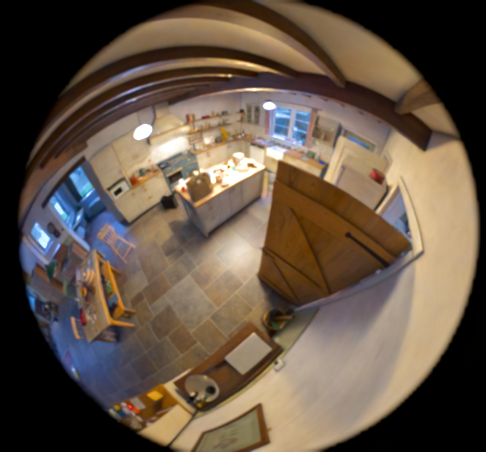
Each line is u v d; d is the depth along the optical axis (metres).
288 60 0.412
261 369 0.846
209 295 2.094
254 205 3.384
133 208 2.808
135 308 1.771
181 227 2.952
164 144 2.960
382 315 0.336
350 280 0.830
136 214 2.964
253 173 2.653
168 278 2.222
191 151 3.560
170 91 0.979
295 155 3.352
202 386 0.719
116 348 1.130
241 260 2.503
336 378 0.265
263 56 0.396
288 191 0.784
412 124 0.265
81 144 0.912
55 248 1.086
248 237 2.813
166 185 3.275
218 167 2.768
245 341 1.045
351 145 1.472
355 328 0.456
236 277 2.304
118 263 2.282
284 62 0.462
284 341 1.167
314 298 1.391
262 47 0.271
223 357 0.962
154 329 1.612
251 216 3.160
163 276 2.236
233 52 0.311
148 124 2.248
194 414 0.434
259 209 3.301
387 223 0.445
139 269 2.267
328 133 2.659
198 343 1.588
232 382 0.786
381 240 0.509
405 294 0.268
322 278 1.043
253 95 3.202
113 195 2.217
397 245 0.436
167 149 3.124
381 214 1.043
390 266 0.474
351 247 0.670
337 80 0.400
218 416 0.360
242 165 2.863
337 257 0.820
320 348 0.583
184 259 2.479
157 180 2.983
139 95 0.576
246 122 3.855
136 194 2.691
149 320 1.695
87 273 1.162
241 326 1.804
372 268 0.629
